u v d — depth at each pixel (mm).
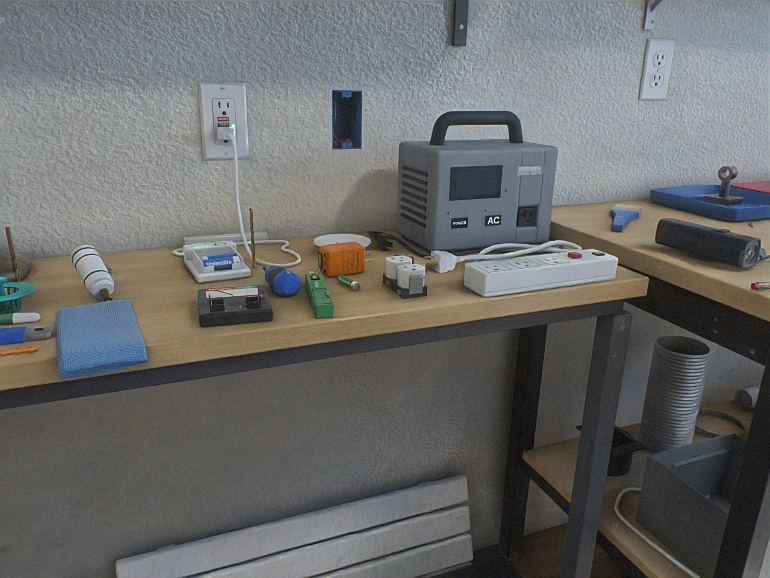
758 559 857
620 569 1430
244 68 945
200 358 662
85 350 611
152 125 921
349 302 763
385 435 1268
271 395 1139
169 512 1134
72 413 1010
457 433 1341
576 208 1227
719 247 862
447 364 1271
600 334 927
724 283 806
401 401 1256
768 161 1443
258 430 1151
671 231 925
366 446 1258
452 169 921
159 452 1089
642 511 1121
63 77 859
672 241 926
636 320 1442
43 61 844
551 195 1004
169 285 810
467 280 818
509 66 1113
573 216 1157
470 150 927
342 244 865
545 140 1192
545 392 1403
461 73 1082
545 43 1126
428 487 1305
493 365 1319
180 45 902
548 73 1148
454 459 1361
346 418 1218
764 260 902
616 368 931
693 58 1266
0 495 1007
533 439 1350
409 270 772
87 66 866
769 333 788
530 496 1493
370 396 1223
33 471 1015
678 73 1263
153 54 892
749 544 838
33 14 824
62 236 921
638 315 1439
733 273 839
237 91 946
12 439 986
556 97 1171
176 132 936
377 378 1216
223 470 1149
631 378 1498
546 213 1012
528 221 1004
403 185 1016
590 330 1396
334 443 1226
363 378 1204
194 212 983
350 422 1224
